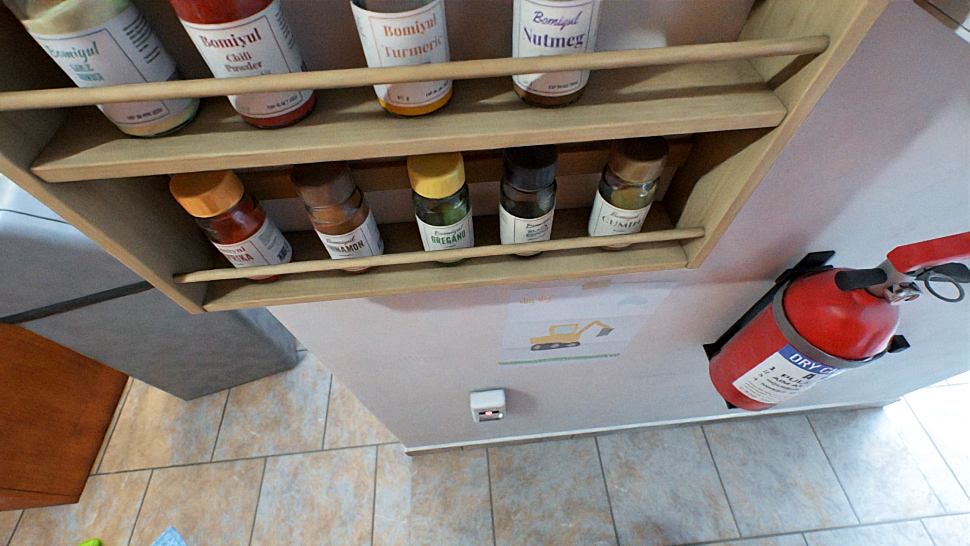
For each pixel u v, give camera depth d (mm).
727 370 632
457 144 230
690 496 1210
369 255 339
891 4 264
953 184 424
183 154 221
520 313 569
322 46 252
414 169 278
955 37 288
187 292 327
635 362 785
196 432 1333
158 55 209
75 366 1254
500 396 804
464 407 926
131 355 1097
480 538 1162
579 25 198
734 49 202
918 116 344
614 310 589
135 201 285
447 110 238
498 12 245
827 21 204
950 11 239
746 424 1317
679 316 630
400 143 226
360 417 1349
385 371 701
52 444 1170
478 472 1254
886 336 446
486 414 838
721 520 1176
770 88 245
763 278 554
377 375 713
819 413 1332
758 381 580
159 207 306
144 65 203
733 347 617
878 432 1297
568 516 1187
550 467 1258
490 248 322
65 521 1203
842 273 422
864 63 298
